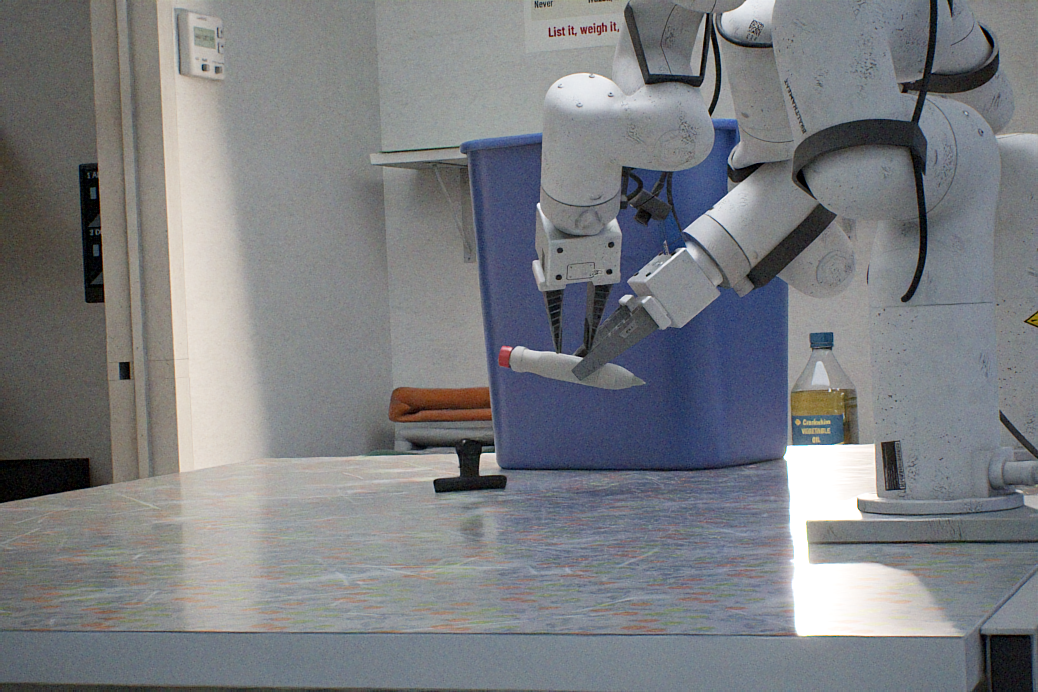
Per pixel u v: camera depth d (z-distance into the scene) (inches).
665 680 48.89
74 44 176.31
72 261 177.00
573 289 98.58
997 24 150.89
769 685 48.10
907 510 65.39
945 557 60.56
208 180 142.01
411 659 50.92
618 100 79.49
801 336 156.36
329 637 51.60
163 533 78.19
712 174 95.47
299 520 80.83
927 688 46.94
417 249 166.47
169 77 137.85
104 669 53.64
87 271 173.71
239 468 111.45
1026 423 84.40
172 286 137.25
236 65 146.11
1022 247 84.21
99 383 176.49
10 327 179.23
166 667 53.07
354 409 161.04
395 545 70.44
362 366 162.58
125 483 104.40
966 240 65.83
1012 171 83.95
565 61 161.88
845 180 63.73
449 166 162.23
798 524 71.20
